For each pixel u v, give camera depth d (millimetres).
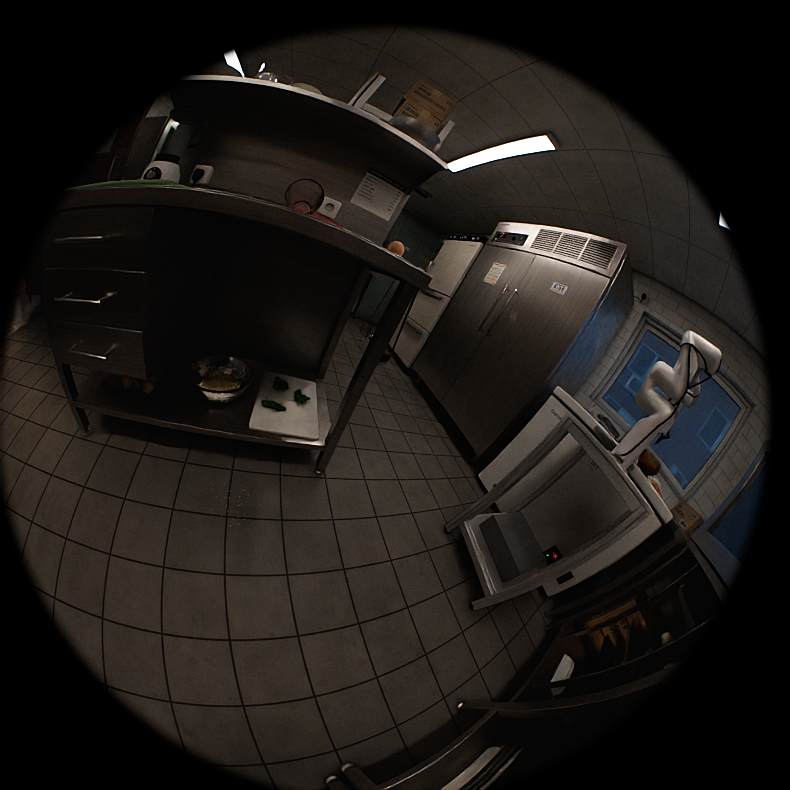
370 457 1161
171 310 426
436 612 619
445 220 2652
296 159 463
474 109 436
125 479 410
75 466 270
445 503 1139
